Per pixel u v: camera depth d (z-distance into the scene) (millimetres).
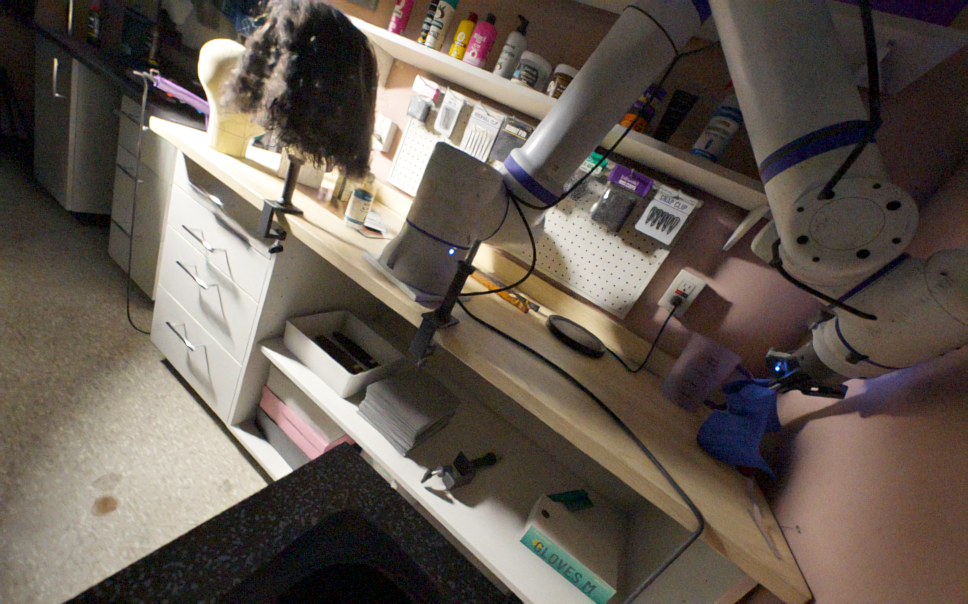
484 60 1042
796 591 467
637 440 608
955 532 372
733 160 917
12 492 859
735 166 916
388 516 316
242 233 999
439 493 877
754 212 835
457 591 288
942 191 751
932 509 405
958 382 468
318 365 1027
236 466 1150
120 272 1687
